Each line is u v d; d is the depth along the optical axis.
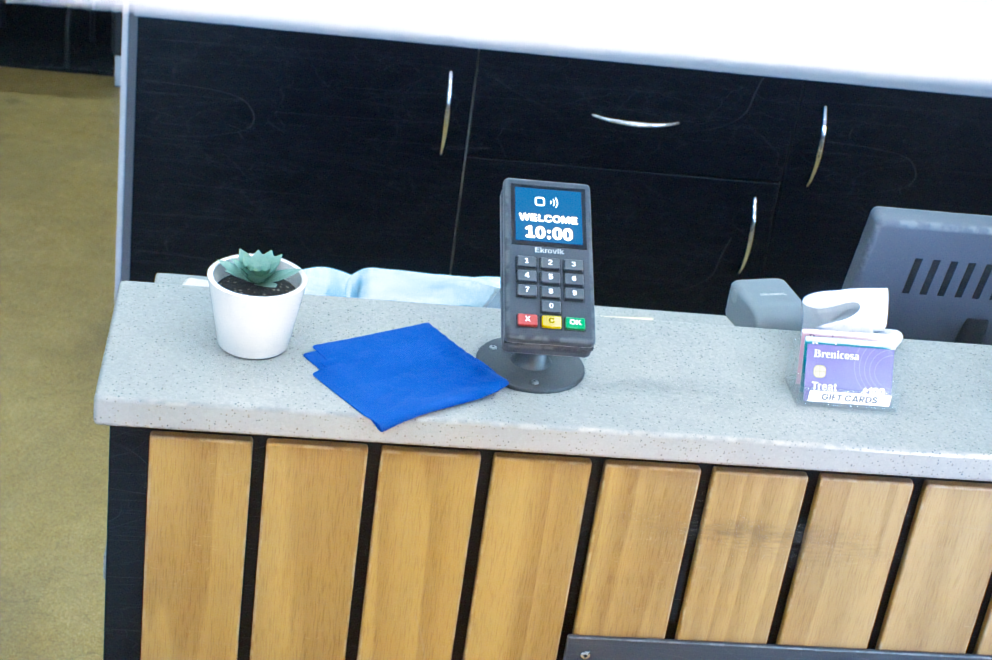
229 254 3.299
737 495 1.647
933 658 1.757
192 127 3.170
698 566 1.683
